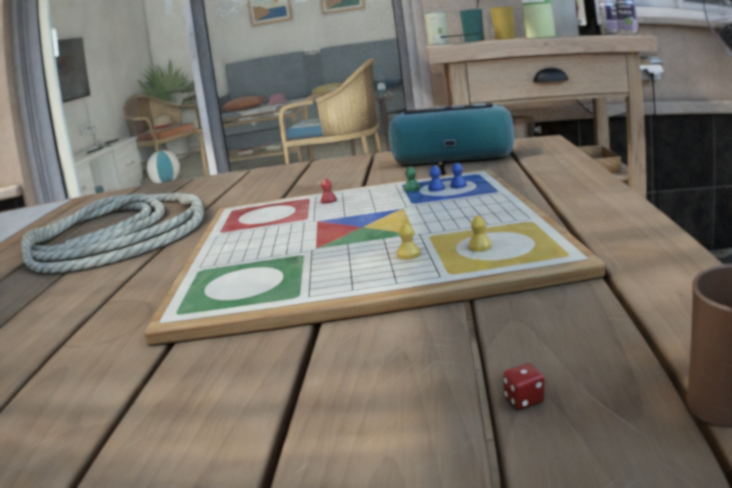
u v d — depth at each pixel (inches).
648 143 83.66
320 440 10.94
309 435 11.13
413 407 11.58
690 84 80.11
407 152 31.72
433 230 20.06
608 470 8.89
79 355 15.50
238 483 9.96
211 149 94.88
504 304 15.27
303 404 12.18
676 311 13.39
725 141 82.12
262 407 12.24
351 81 90.09
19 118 91.72
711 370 8.92
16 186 92.24
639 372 11.34
